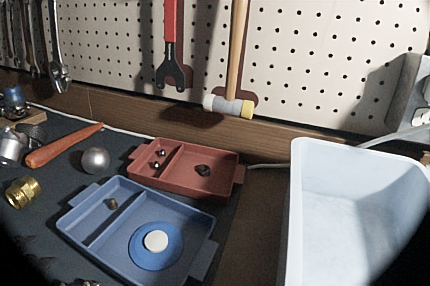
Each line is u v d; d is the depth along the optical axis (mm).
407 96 228
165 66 332
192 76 355
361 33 256
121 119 445
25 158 305
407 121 229
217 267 207
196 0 312
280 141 344
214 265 209
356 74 274
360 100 282
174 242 223
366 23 250
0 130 275
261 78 319
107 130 449
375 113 281
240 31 270
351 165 252
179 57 352
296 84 305
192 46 338
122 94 427
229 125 365
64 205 260
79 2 382
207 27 320
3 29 496
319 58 284
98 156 308
